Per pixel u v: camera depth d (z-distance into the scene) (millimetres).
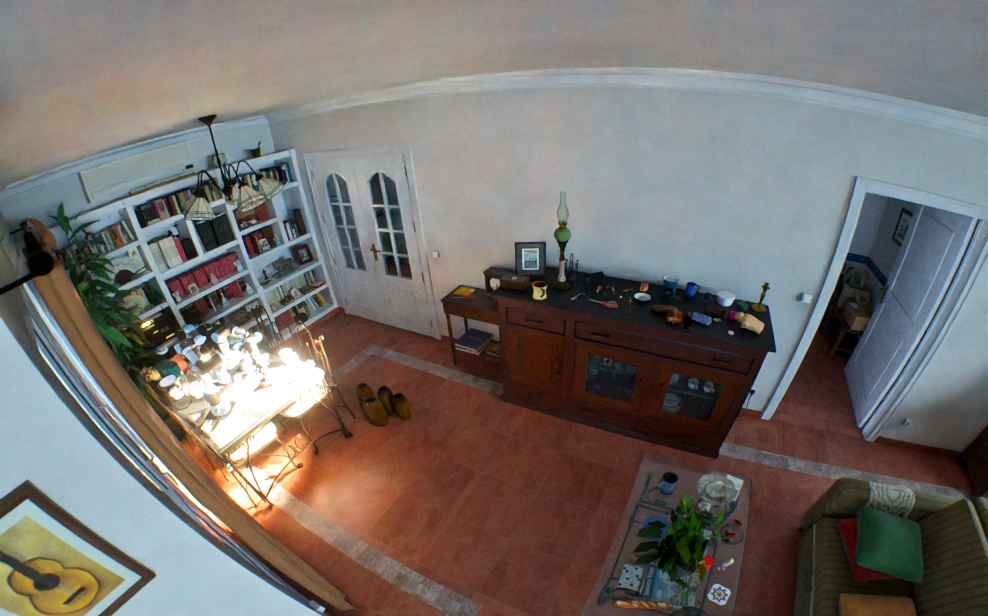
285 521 2216
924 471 1861
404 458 2716
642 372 2410
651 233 2452
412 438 2890
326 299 4668
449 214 3163
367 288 4217
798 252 2009
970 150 1151
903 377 1979
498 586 1833
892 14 320
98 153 2125
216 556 901
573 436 2805
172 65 585
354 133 3160
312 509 2314
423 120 2788
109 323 2218
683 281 2510
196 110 1519
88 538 555
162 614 719
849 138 1532
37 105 458
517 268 2814
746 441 2532
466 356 3784
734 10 513
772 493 2100
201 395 2330
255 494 2399
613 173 2362
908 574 940
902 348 2030
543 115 2362
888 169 1483
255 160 3295
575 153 2408
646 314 2273
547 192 2657
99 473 610
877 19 360
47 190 1969
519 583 1841
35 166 1358
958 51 362
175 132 2627
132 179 2462
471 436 2881
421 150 2948
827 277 1962
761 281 2226
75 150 1410
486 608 1717
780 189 1891
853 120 1471
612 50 1201
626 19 695
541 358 2782
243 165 3201
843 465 2139
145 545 702
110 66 439
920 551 989
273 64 888
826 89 1420
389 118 2914
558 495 2360
